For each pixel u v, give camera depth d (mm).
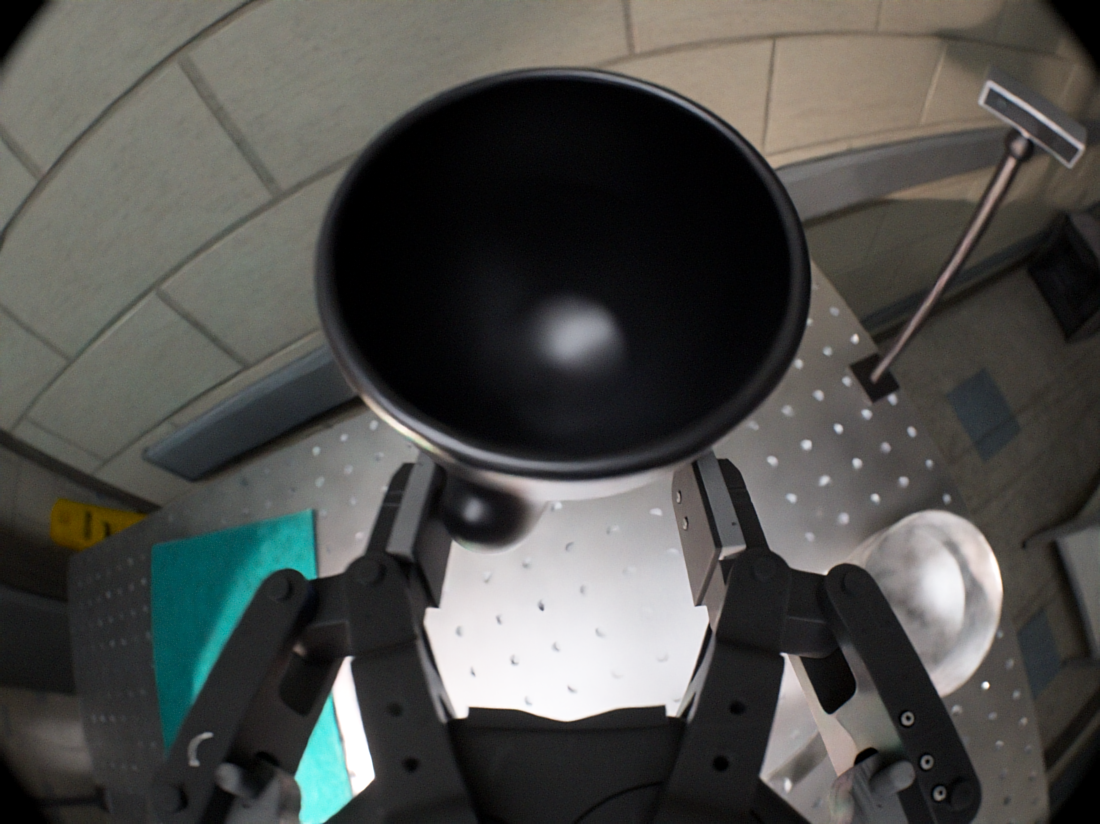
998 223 1021
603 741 58
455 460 68
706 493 99
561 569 516
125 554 640
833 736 66
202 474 718
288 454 651
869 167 625
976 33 391
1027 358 1307
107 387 492
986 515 1143
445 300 135
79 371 443
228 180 372
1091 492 1008
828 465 502
